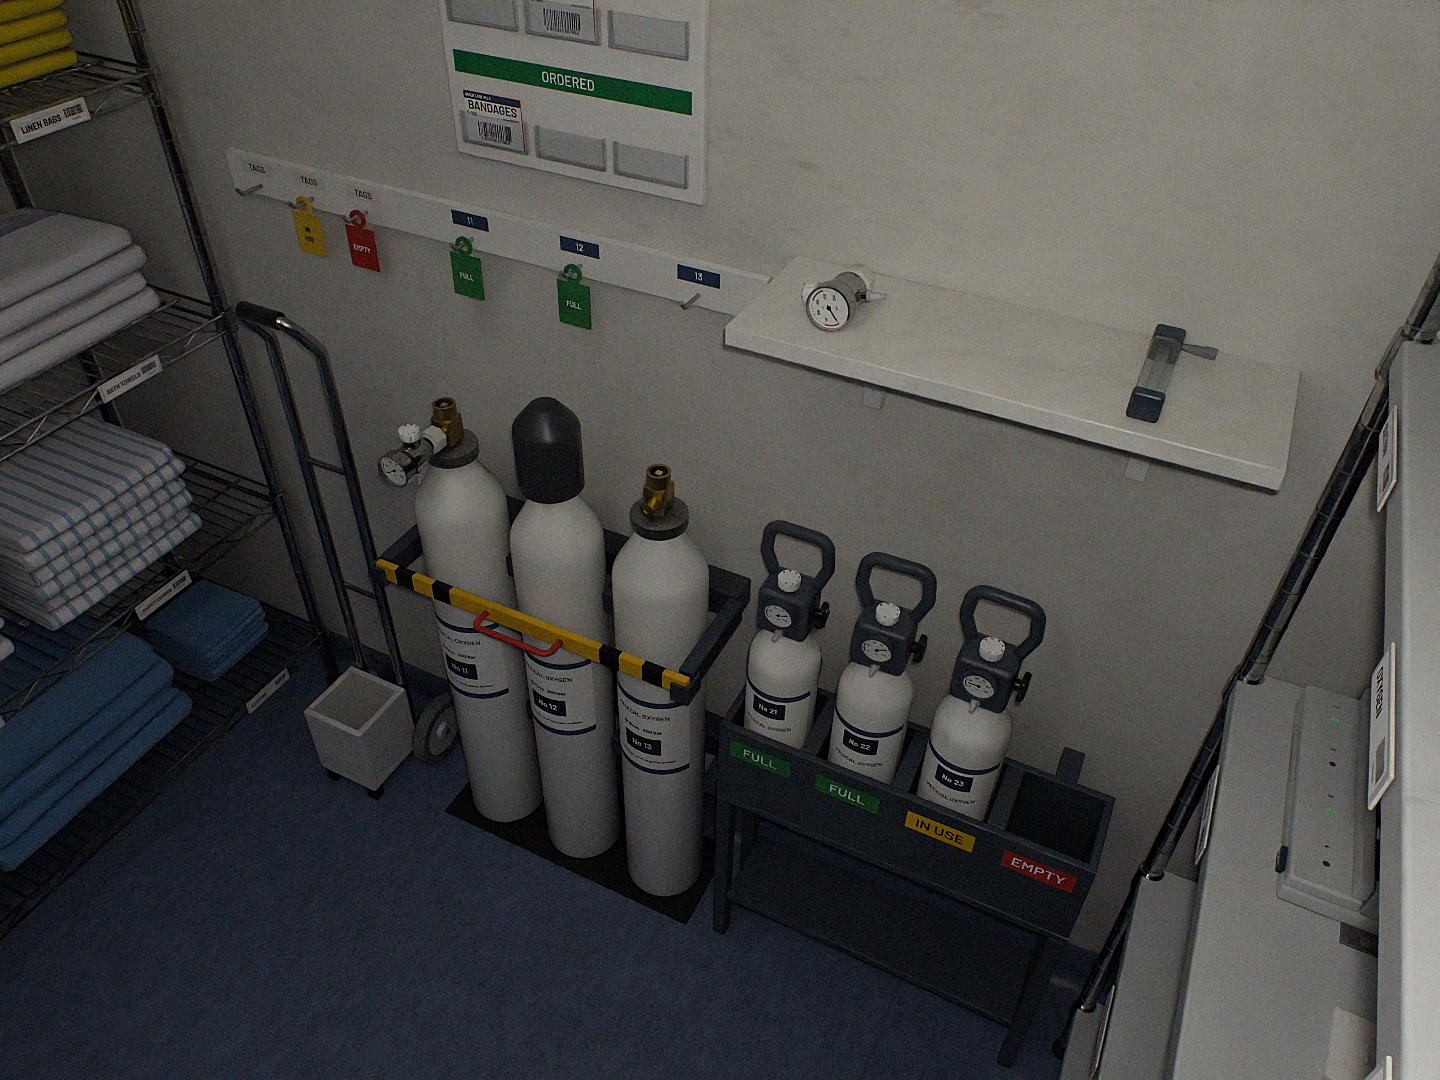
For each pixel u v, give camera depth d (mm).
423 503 1602
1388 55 916
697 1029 1774
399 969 1844
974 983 1702
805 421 1421
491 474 1641
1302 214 1016
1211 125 1007
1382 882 531
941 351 1112
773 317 1161
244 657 2396
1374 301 1031
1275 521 1205
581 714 1749
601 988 1824
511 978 1835
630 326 1461
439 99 1387
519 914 1927
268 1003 1794
